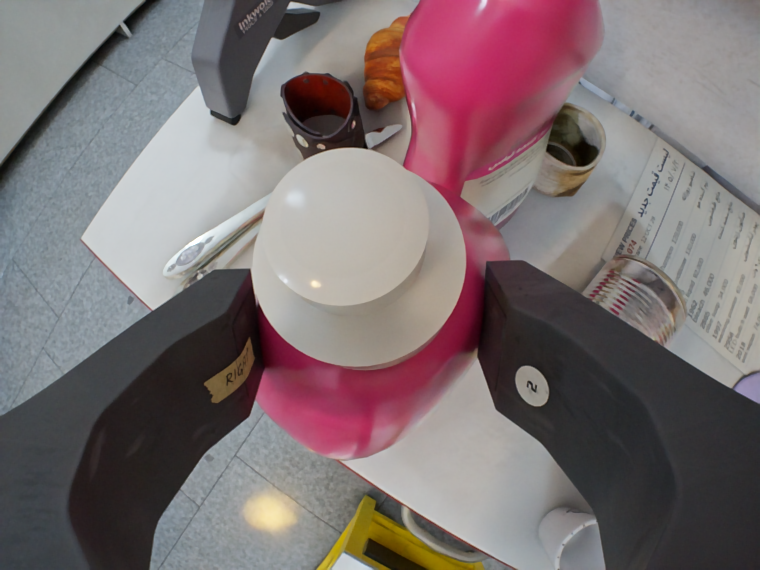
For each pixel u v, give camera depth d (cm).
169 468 6.8
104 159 142.0
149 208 35.8
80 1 128.0
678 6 23.6
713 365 30.2
